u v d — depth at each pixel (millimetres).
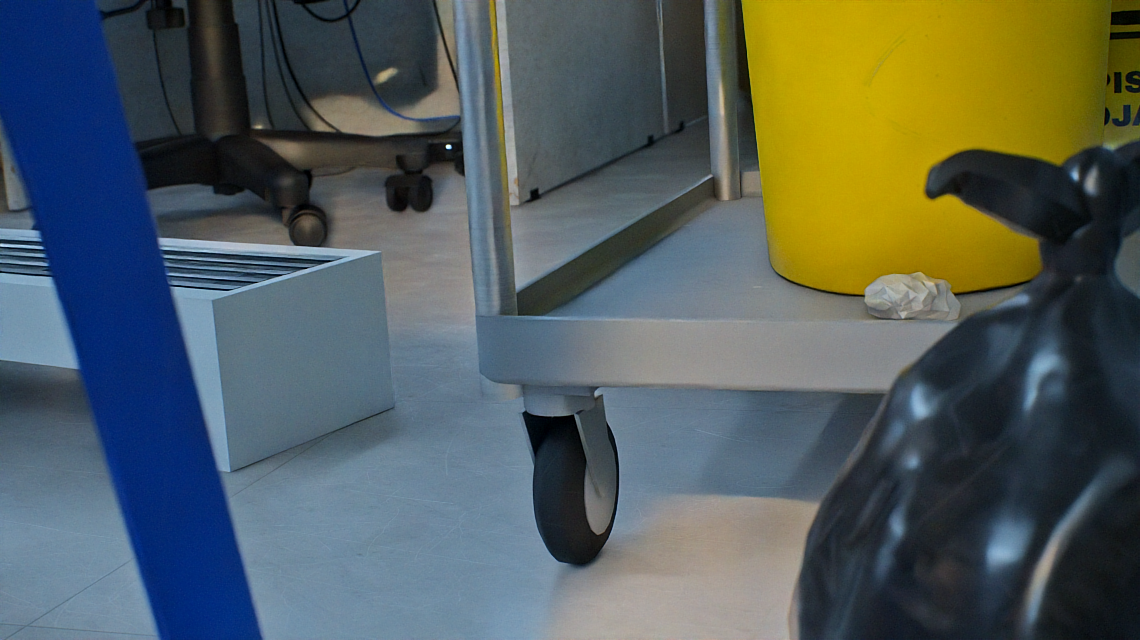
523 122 2624
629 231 1362
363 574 1166
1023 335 691
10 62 520
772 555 1152
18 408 1649
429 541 1221
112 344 549
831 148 1145
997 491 660
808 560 731
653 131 3229
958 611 646
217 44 2528
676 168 2904
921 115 1115
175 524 569
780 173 1200
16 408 1649
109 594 1160
